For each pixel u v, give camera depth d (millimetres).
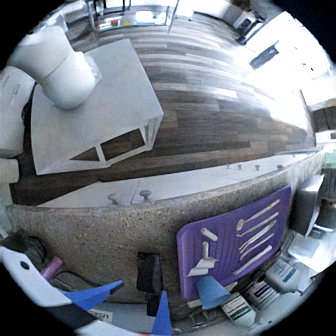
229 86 1235
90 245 139
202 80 1157
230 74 1249
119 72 255
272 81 1522
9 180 484
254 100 1329
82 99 231
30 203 746
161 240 162
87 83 211
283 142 1489
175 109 1096
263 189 203
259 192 200
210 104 1171
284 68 1271
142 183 631
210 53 1195
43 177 822
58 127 225
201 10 1149
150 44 1027
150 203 183
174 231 165
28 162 753
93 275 135
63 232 129
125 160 1015
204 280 165
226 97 1218
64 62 105
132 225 154
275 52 733
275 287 142
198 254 171
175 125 1097
